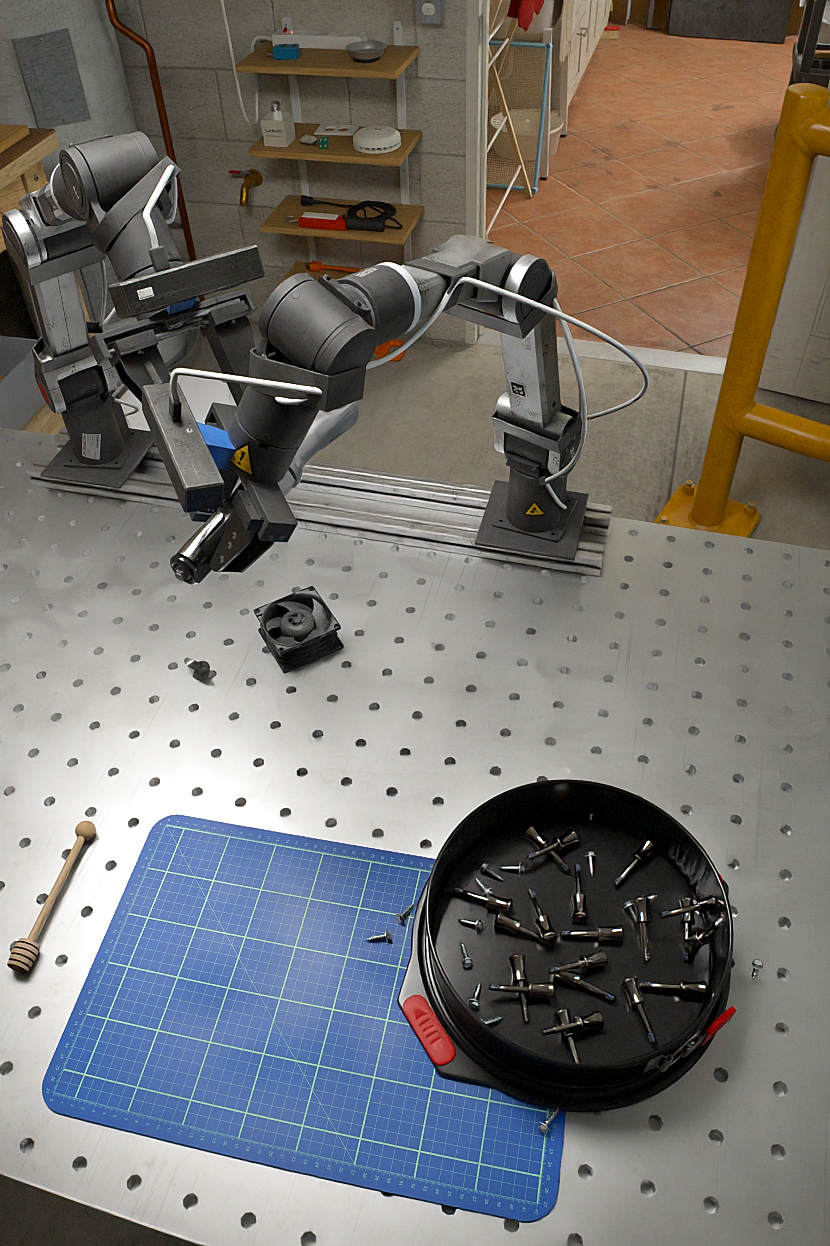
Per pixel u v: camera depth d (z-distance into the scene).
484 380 2.893
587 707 1.039
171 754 1.013
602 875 0.887
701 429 2.692
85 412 1.242
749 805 0.948
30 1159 0.740
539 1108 0.757
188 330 0.806
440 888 0.875
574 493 1.234
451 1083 0.773
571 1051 0.769
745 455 2.605
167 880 0.908
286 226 2.653
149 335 0.766
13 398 2.310
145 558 1.227
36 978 0.845
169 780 0.990
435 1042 0.789
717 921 0.794
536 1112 0.755
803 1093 0.758
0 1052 0.800
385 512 1.228
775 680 1.057
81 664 1.104
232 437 0.724
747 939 0.851
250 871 0.913
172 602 1.170
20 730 1.040
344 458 2.645
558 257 3.439
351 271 2.873
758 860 0.905
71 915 0.887
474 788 0.973
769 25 5.186
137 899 0.895
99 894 0.902
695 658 1.083
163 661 1.104
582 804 0.912
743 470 2.560
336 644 1.109
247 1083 0.777
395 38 2.395
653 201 3.759
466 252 0.796
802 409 2.748
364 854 0.922
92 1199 0.719
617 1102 0.754
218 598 1.172
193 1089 0.775
